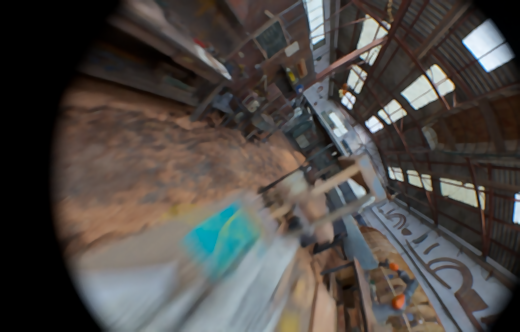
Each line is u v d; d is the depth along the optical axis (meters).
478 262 2.456
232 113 2.038
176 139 1.088
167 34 0.466
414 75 3.537
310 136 9.786
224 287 0.211
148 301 0.087
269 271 0.124
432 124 2.732
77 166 0.288
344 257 3.728
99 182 0.390
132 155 0.636
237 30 1.138
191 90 1.162
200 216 0.254
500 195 1.937
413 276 2.768
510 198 1.603
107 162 0.460
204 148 1.419
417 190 7.259
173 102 1.207
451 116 2.081
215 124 1.865
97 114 0.430
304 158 8.823
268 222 0.462
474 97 2.077
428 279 3.648
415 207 7.992
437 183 5.168
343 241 3.564
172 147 1.009
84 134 0.342
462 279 2.588
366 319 0.929
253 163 2.349
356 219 12.476
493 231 2.216
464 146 2.028
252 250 0.132
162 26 0.405
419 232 6.136
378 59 3.576
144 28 0.352
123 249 0.105
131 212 0.513
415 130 5.709
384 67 4.322
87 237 0.254
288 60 2.109
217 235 0.272
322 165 12.924
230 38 1.191
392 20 1.851
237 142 2.223
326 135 8.679
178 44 0.565
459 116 1.896
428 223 6.099
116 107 0.572
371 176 0.558
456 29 1.310
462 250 3.331
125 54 0.515
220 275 0.219
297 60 2.216
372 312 1.106
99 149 0.425
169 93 0.955
